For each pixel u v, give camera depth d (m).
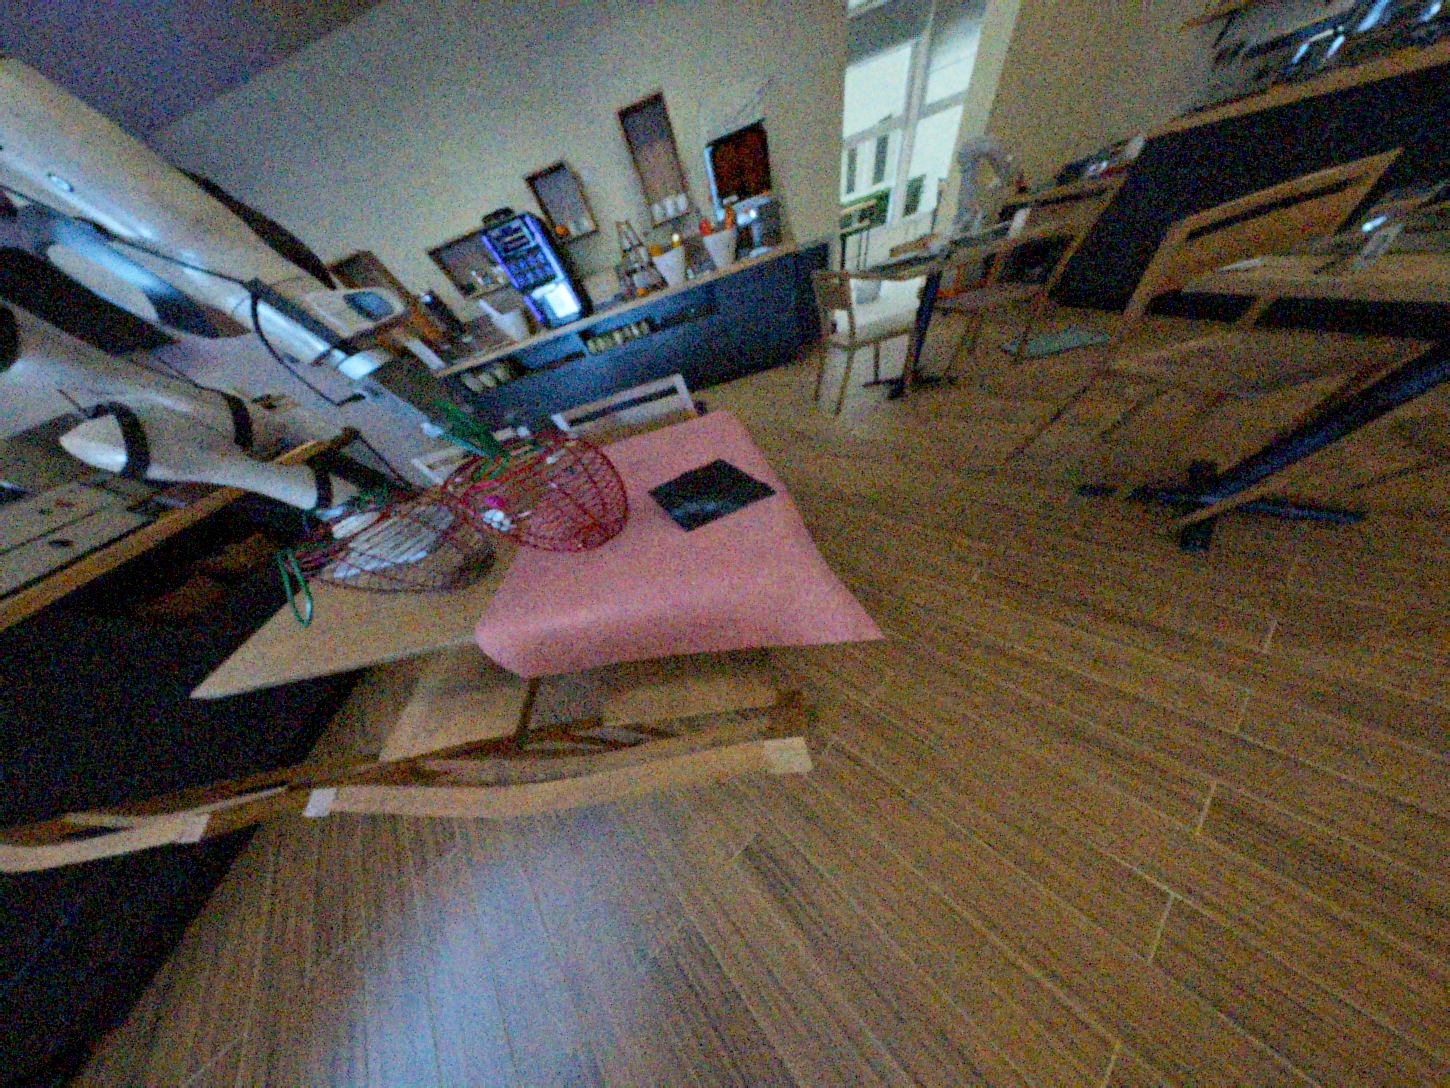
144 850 0.887
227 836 1.035
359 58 1.753
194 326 0.276
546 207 2.309
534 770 0.285
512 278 2.289
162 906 0.883
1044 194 1.473
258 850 1.035
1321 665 0.695
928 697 0.845
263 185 2.078
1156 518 1.023
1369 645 0.697
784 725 0.245
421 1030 0.667
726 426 0.729
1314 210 0.725
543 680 1.209
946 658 0.899
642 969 0.647
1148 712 0.715
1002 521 1.167
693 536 0.490
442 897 0.818
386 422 2.672
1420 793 0.555
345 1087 0.640
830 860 0.684
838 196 2.453
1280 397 1.230
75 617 0.913
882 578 1.133
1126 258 1.894
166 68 1.570
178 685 1.025
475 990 0.687
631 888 0.736
